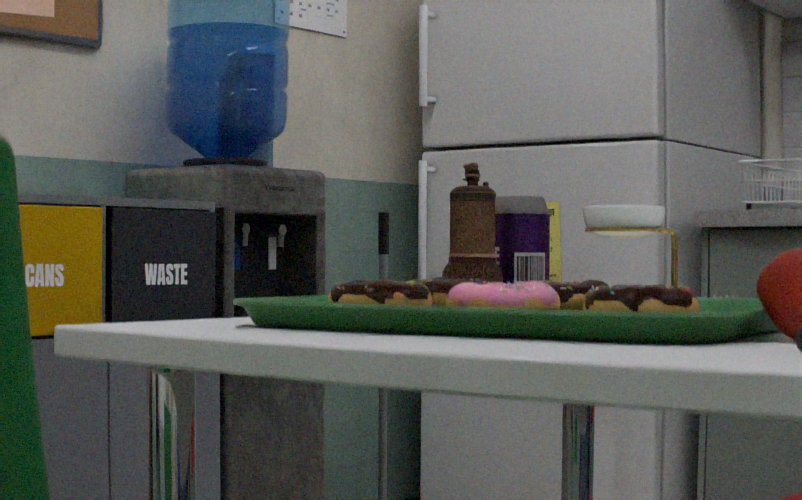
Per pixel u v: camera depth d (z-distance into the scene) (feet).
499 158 10.657
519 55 10.542
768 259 9.669
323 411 9.002
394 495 11.666
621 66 9.950
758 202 9.929
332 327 3.192
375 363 2.618
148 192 8.735
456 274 4.289
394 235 11.671
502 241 4.487
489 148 10.743
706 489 9.957
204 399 7.971
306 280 9.049
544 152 10.386
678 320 2.683
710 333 2.713
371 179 11.407
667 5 9.948
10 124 8.337
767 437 9.645
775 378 2.086
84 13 8.769
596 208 4.087
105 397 7.333
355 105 11.229
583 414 4.982
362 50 11.306
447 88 10.994
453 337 2.985
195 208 7.996
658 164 9.782
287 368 2.769
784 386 2.076
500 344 2.753
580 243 10.170
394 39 11.673
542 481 10.355
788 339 2.886
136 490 7.511
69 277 7.138
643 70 9.830
